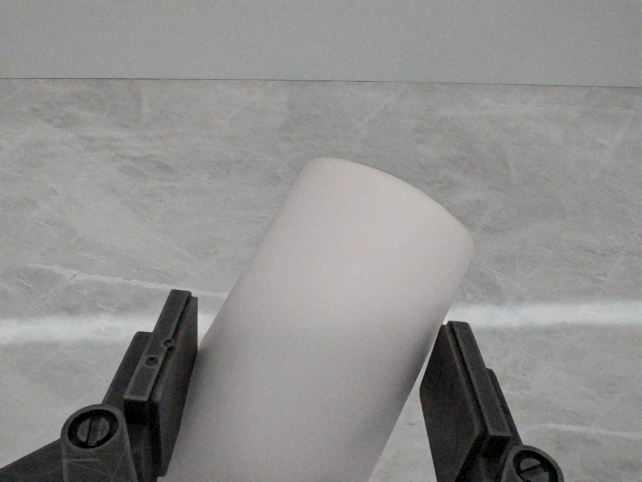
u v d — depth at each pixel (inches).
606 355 17.67
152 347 4.43
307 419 4.84
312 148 18.80
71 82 18.64
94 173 17.77
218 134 18.61
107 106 18.51
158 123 18.51
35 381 15.74
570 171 19.56
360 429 5.06
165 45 17.03
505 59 18.64
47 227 17.09
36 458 3.69
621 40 17.68
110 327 16.40
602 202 19.32
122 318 16.51
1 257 16.68
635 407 17.26
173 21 15.86
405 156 19.07
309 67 18.70
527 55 18.43
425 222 5.36
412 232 5.31
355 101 19.51
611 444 16.84
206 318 16.76
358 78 19.56
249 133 18.73
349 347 5.01
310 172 5.98
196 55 17.67
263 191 18.16
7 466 3.60
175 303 4.99
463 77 19.76
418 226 5.33
